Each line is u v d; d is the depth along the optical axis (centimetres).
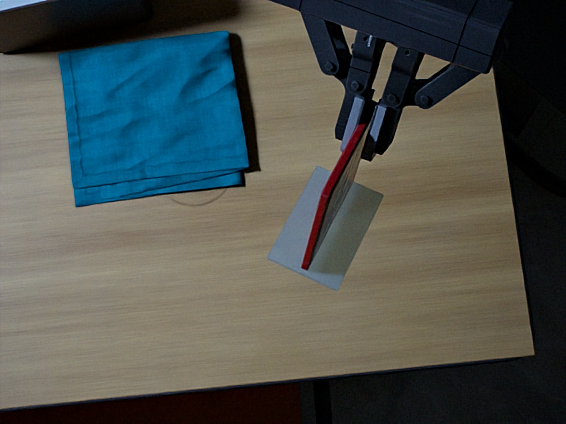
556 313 155.5
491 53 49.3
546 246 157.5
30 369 82.9
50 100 87.1
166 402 112.0
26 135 86.7
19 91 87.4
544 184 157.1
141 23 88.0
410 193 83.9
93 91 86.7
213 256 83.8
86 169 85.5
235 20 87.6
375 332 81.9
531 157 154.0
